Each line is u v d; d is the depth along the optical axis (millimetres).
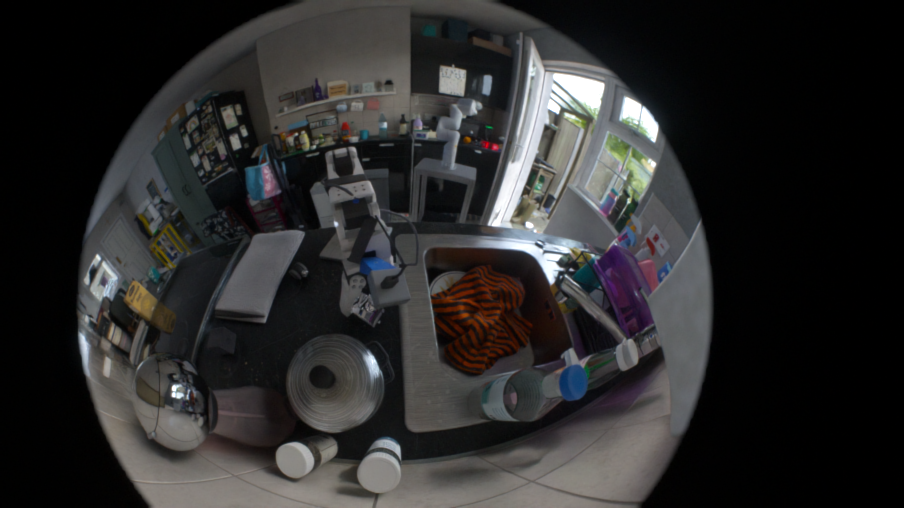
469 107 797
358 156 1428
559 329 380
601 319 176
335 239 489
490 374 463
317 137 1366
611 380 255
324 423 182
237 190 1386
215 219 1394
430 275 571
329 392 194
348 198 187
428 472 191
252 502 63
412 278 425
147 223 1321
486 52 463
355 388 200
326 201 1582
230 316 362
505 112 1076
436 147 1361
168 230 1446
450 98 1102
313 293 412
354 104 1059
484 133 1320
